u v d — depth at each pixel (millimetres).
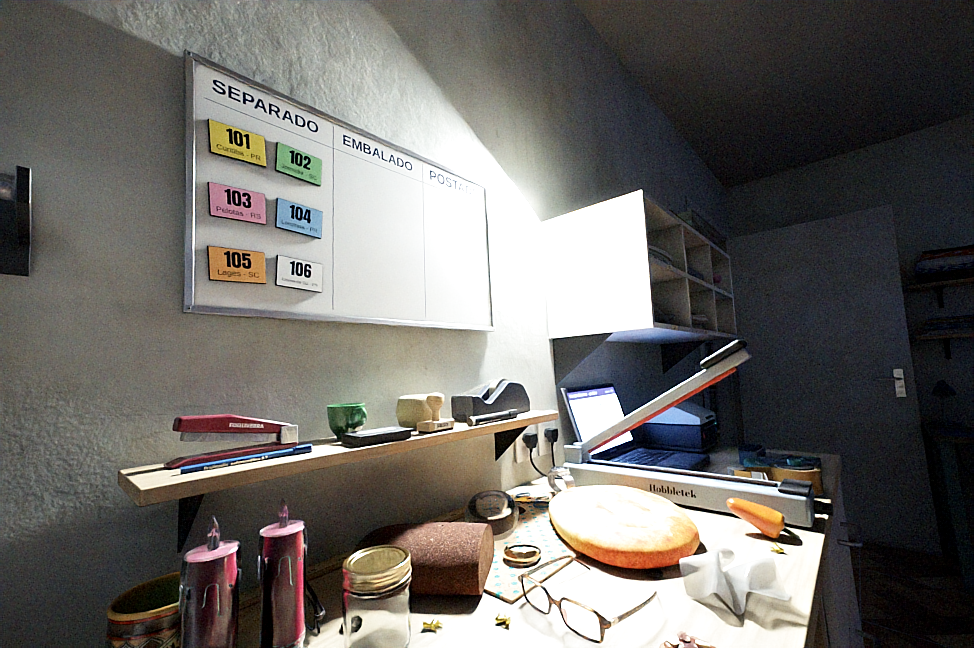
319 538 680
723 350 811
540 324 1205
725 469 1122
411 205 872
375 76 848
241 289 616
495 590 551
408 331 853
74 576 477
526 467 1099
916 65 2032
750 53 1869
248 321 630
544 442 1154
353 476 734
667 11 1624
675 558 588
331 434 712
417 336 869
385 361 806
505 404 915
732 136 2545
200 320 585
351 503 727
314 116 727
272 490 634
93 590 487
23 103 483
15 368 458
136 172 548
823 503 728
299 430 672
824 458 1194
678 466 1098
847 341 2642
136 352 531
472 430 748
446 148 983
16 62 484
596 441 1006
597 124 1622
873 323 2570
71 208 501
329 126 747
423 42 958
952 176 2514
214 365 592
